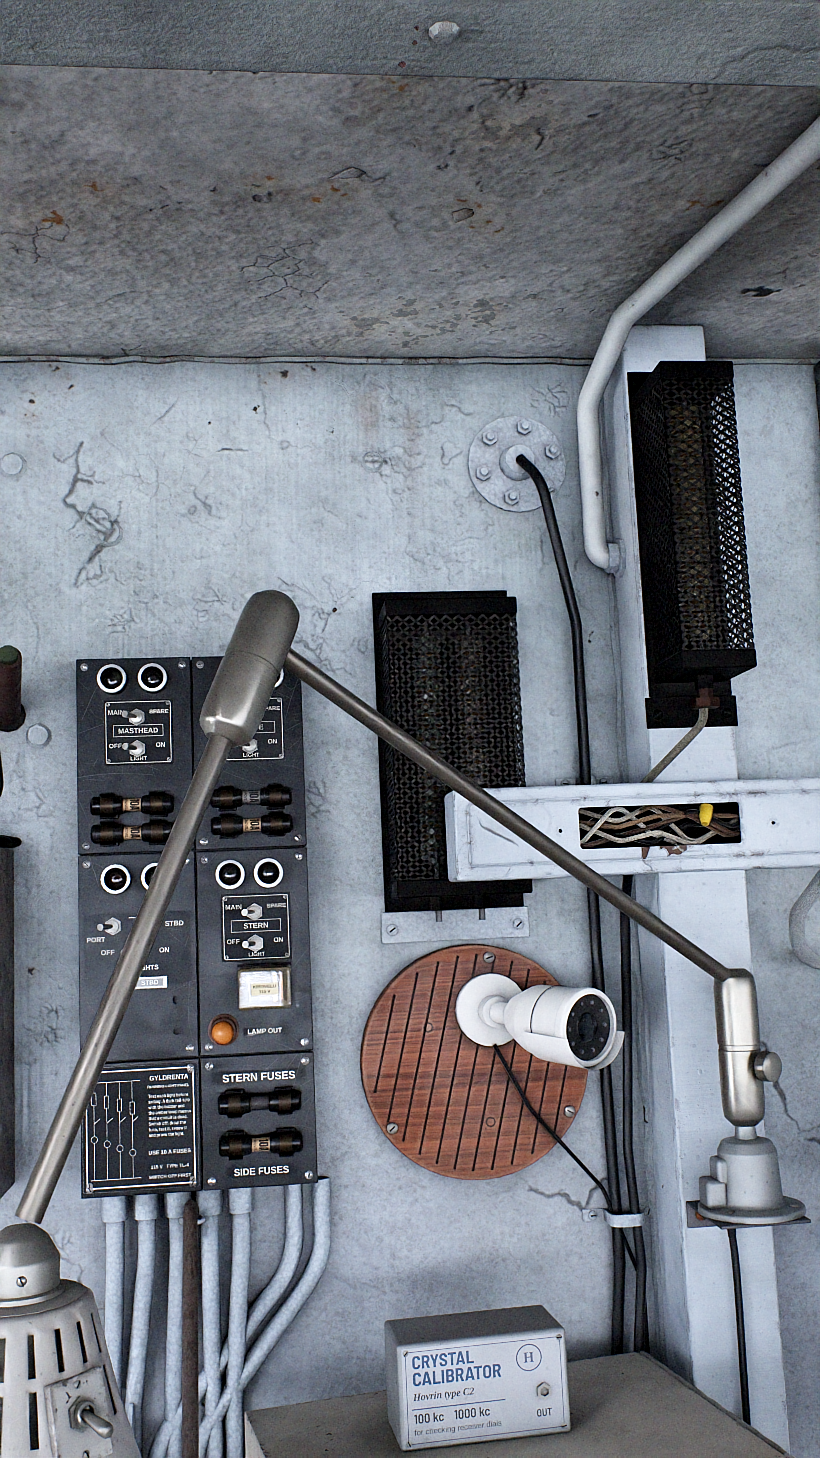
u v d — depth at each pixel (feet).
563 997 3.468
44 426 4.010
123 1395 3.648
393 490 4.102
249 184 3.120
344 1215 3.789
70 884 3.833
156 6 1.915
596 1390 3.422
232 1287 3.650
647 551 3.874
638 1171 3.897
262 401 4.095
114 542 3.975
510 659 3.825
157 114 2.829
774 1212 3.394
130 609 3.962
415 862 3.714
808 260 3.625
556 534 4.010
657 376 3.711
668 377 3.688
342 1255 3.774
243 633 2.744
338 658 4.010
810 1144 3.964
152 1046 3.654
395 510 4.094
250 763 3.790
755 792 3.631
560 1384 3.170
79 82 2.709
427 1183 3.827
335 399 4.122
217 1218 3.666
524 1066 3.838
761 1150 3.454
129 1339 3.681
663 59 2.089
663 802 3.603
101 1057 2.439
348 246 3.436
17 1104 3.734
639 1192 3.889
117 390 4.050
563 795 3.576
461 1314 3.327
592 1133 3.898
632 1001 3.965
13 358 4.007
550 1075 3.843
